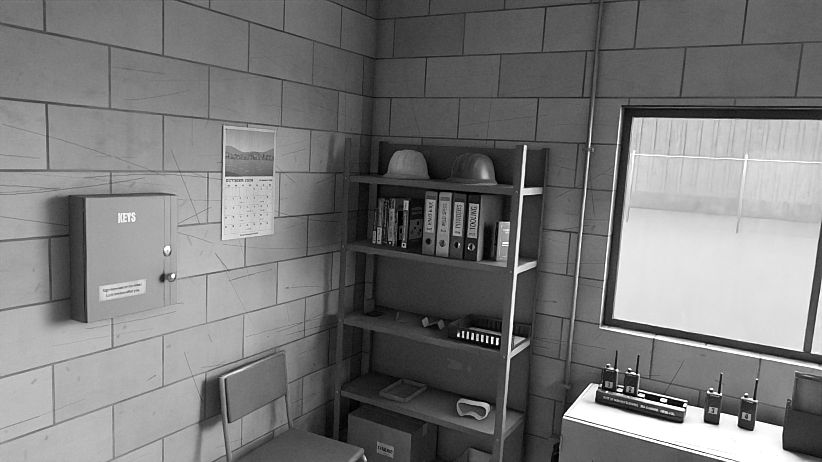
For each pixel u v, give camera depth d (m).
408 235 2.980
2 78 1.698
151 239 2.071
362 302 3.401
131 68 2.032
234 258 2.529
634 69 2.590
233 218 2.493
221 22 2.334
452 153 3.042
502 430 2.672
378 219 3.044
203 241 2.378
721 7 2.407
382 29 3.204
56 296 1.899
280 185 2.720
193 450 2.454
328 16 2.874
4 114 1.713
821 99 2.268
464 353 3.103
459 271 3.078
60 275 1.903
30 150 1.784
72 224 1.898
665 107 2.553
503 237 2.729
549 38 2.763
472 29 2.948
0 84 1.696
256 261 2.643
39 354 1.874
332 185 3.046
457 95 3.018
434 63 3.067
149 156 2.129
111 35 1.959
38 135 1.799
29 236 1.809
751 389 2.468
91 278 1.899
